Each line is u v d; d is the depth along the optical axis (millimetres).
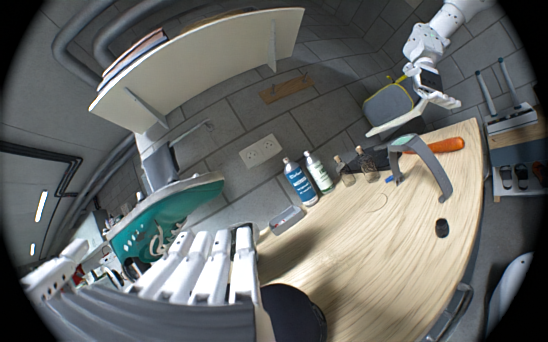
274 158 478
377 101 403
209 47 309
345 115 542
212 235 413
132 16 295
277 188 463
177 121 460
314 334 53
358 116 552
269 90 501
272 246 291
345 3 576
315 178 411
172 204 124
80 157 750
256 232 348
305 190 388
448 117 444
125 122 312
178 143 448
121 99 239
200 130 465
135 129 374
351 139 526
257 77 524
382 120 428
